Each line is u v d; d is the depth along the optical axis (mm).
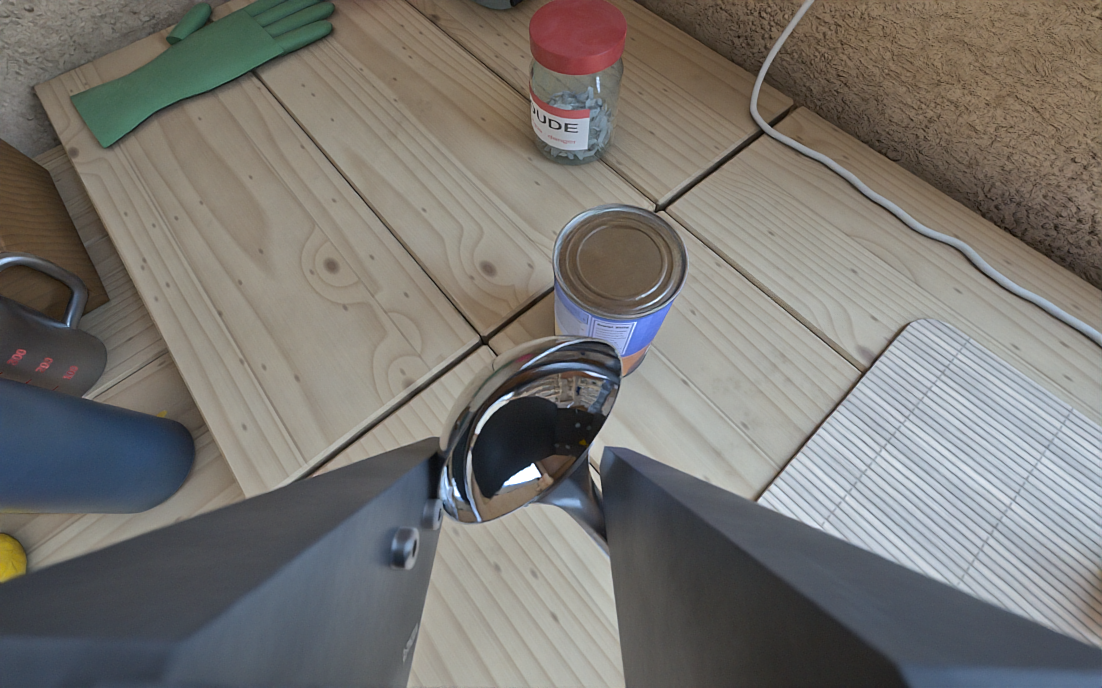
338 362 335
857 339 329
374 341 341
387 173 411
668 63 461
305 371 332
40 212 432
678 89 445
